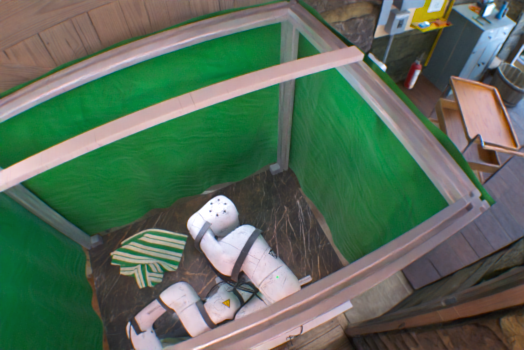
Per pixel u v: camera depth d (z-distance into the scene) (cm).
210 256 61.5
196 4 76.6
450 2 231.6
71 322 82.8
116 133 46.3
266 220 128.6
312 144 105.0
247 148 123.5
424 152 47.0
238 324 32.8
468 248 203.1
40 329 66.7
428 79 306.6
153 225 126.8
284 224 127.7
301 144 118.1
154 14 72.7
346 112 77.9
